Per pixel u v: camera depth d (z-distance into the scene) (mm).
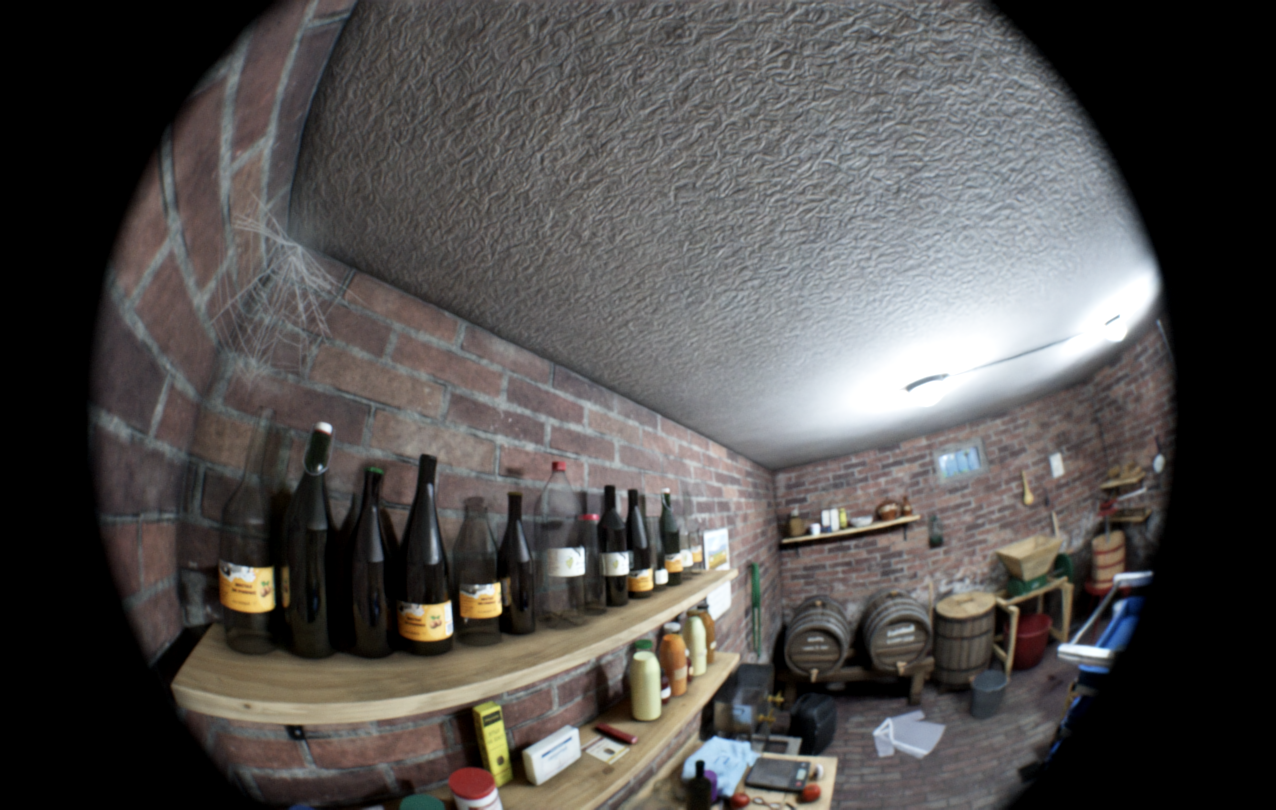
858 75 140
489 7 96
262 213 147
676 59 172
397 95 151
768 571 2133
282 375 256
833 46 119
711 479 1462
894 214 309
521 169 290
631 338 681
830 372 853
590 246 428
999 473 1432
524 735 380
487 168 278
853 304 538
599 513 770
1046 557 709
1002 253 280
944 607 1301
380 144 198
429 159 243
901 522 1987
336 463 313
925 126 159
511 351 656
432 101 175
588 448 796
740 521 1721
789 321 615
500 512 542
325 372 317
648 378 874
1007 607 845
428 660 257
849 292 504
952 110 117
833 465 2549
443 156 246
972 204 227
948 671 953
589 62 174
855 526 2133
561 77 186
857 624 1924
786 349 730
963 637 976
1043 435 1133
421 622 281
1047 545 779
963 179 198
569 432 755
